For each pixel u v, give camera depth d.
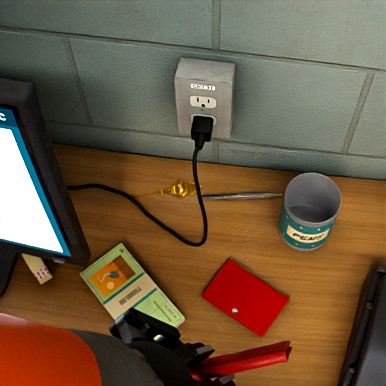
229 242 0.789
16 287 0.684
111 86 0.732
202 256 0.768
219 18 0.631
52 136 0.834
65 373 0.183
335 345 0.714
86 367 0.203
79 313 0.681
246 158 0.863
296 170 0.888
